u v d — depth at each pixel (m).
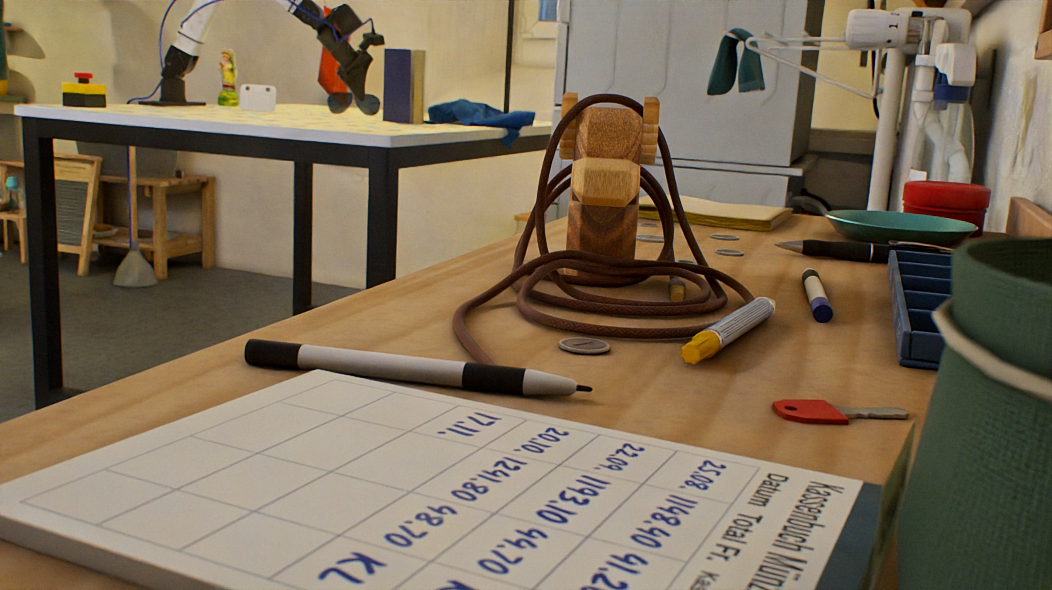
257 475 0.288
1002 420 0.168
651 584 0.238
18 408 3.023
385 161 2.066
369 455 0.308
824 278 0.690
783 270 0.713
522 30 4.860
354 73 2.784
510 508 0.276
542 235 0.593
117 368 3.462
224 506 0.267
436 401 0.362
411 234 4.769
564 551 0.252
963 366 0.182
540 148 2.882
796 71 2.305
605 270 0.614
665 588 0.237
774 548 0.261
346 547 0.248
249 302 4.523
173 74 2.736
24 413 2.984
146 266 4.736
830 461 0.345
